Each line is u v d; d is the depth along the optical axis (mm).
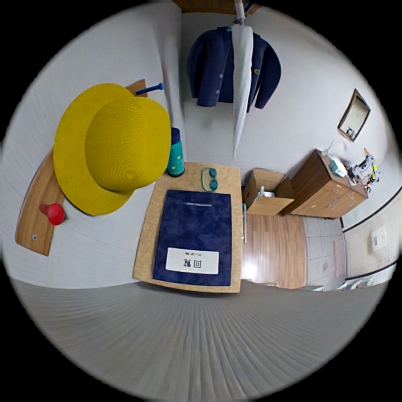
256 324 132
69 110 72
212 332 119
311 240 1223
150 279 341
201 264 363
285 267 1095
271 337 81
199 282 336
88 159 120
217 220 431
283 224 1337
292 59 257
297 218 1373
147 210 453
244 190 1433
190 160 1236
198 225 422
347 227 1129
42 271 55
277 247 1210
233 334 110
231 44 277
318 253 1129
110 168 129
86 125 103
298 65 276
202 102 551
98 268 195
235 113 390
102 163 124
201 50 312
